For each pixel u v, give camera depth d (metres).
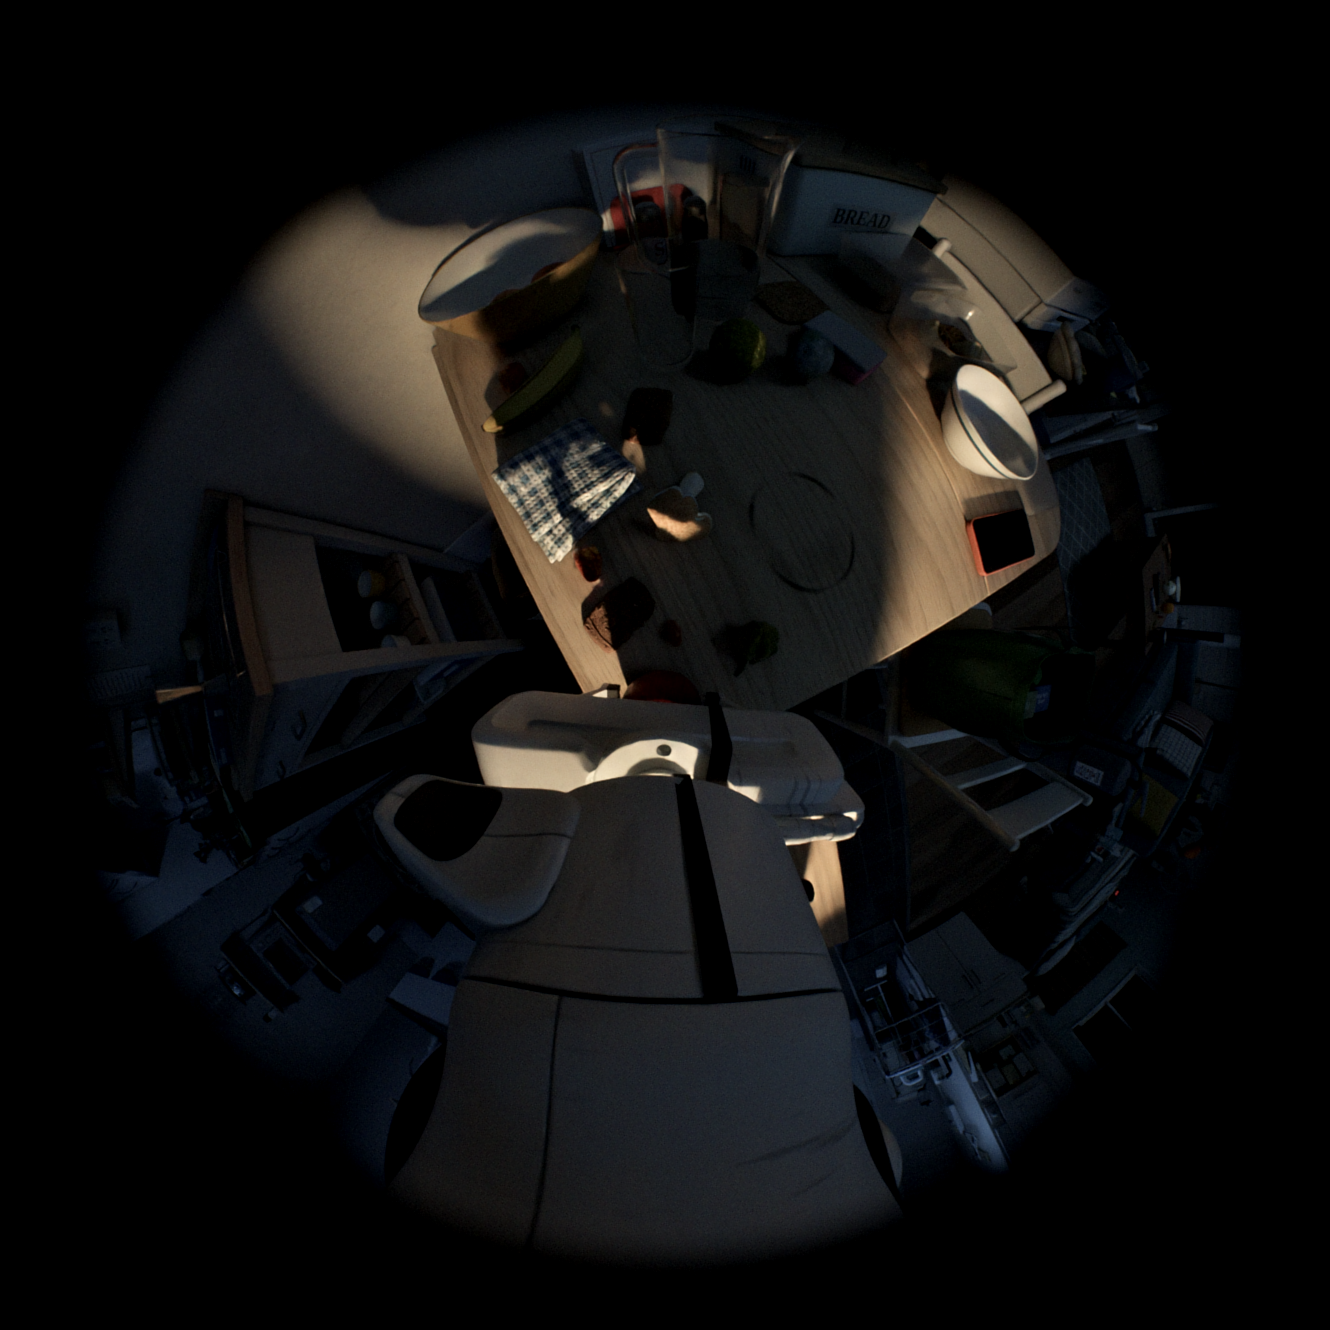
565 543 0.223
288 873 0.987
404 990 0.840
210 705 0.178
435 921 1.714
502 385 0.189
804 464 0.201
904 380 0.157
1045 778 0.285
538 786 0.102
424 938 1.770
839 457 0.195
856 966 1.390
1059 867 0.879
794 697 0.249
